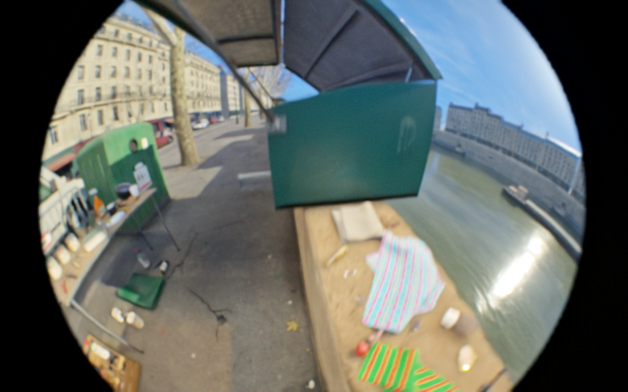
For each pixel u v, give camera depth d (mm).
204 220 2021
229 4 427
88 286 642
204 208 2276
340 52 809
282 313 1071
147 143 1807
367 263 430
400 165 634
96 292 663
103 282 815
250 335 895
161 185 2245
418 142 592
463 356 160
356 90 468
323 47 829
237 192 2709
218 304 1071
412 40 361
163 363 515
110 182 1162
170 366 521
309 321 988
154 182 2058
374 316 295
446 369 154
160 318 816
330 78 1393
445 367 159
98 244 486
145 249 1427
